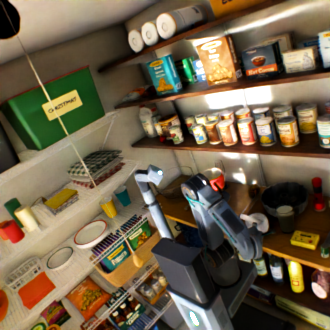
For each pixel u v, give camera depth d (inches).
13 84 55.36
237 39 51.69
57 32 48.42
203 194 39.87
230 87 42.79
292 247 47.65
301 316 66.04
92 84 52.85
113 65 62.00
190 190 40.46
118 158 60.59
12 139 56.40
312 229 49.42
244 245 36.68
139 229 64.61
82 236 63.14
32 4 28.31
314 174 55.80
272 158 61.72
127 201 70.10
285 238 50.20
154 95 63.74
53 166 63.03
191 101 70.38
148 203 44.43
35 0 27.52
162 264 42.11
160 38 50.35
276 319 60.29
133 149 77.87
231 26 50.99
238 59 44.35
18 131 51.58
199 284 38.89
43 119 47.37
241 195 68.09
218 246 47.62
